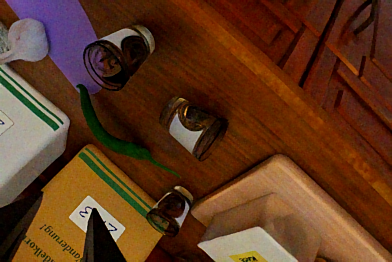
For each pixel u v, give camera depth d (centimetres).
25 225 12.3
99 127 43.8
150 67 34.9
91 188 48.9
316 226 34.7
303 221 34.6
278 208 33.7
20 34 36.3
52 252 42.1
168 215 42.4
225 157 37.8
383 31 56.7
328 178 31.9
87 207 47.3
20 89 49.7
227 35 28.5
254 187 35.9
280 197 34.6
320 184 32.9
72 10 35.1
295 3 42.3
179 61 32.3
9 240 10.4
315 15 43.6
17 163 43.9
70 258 43.0
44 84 48.7
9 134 45.5
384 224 31.6
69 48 39.6
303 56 36.5
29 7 38.6
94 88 42.3
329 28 44.5
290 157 32.8
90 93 43.5
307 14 42.5
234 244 35.8
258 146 34.1
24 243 40.7
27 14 39.7
